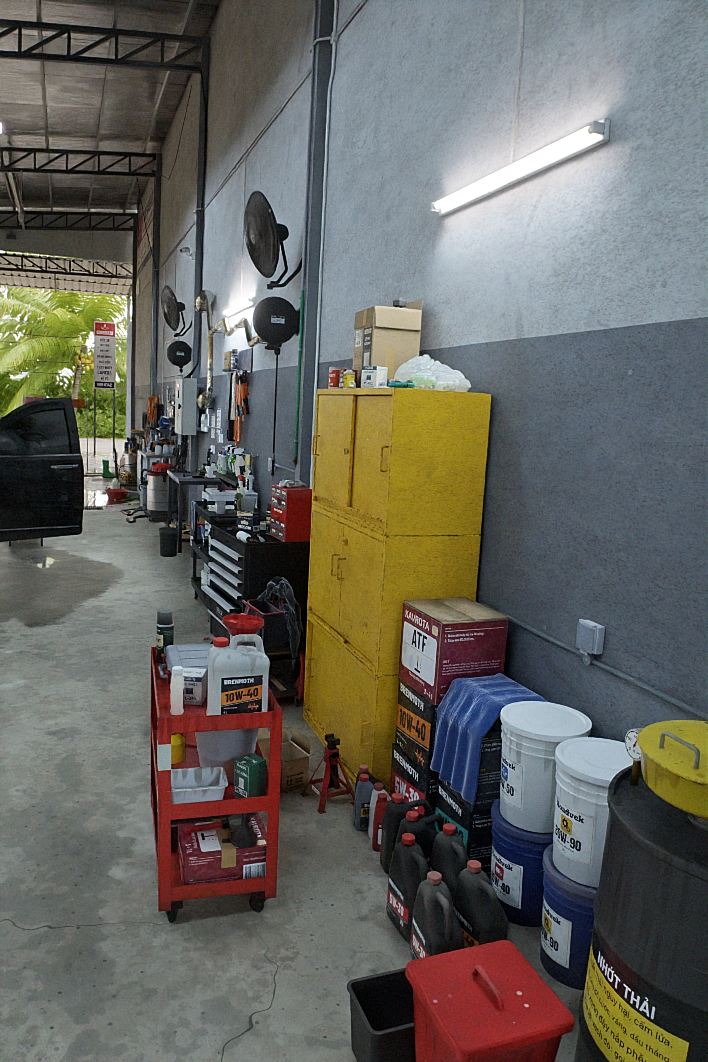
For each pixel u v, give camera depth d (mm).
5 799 3218
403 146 4072
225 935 2466
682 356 2240
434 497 3201
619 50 2459
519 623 3041
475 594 3348
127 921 2503
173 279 12762
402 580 3212
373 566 3286
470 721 2761
